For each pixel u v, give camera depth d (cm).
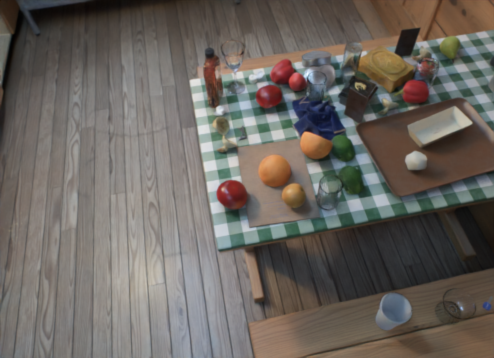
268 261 194.8
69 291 191.6
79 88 264.7
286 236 119.8
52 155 235.9
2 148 240.6
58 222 211.9
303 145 129.0
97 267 197.4
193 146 234.5
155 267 196.0
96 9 310.0
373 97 147.3
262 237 119.8
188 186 219.9
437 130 137.1
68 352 176.9
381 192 126.0
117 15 304.7
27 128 248.2
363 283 186.9
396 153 133.1
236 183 122.9
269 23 290.9
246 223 122.5
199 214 210.4
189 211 211.6
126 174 226.2
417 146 134.2
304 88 151.4
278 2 303.7
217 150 136.5
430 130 137.3
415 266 190.0
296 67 157.6
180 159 229.9
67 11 310.4
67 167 230.8
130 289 190.7
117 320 183.3
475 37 161.9
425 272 188.2
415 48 160.1
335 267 191.6
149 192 219.1
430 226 200.5
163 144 236.3
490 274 140.3
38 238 207.4
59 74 272.8
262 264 194.2
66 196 220.3
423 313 134.5
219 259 196.6
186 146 234.7
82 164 231.4
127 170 227.6
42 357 176.3
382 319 125.7
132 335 179.4
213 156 136.6
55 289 192.5
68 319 184.6
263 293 180.9
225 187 121.6
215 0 308.8
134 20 300.4
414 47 160.5
